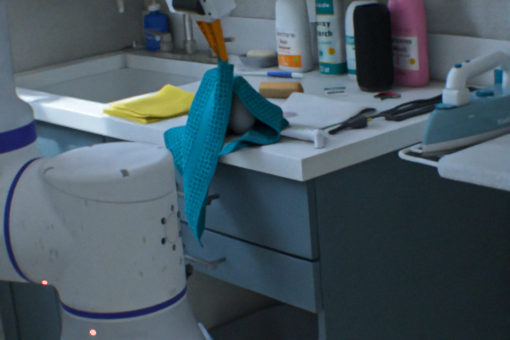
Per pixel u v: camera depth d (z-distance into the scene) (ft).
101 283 4.183
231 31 9.404
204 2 6.179
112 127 7.433
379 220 6.620
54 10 9.743
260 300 8.817
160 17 9.892
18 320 9.552
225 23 9.440
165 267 4.267
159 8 9.944
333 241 6.382
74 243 4.171
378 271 6.683
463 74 6.318
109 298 4.197
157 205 4.198
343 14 8.133
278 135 6.453
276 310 8.667
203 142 6.604
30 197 4.262
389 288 6.776
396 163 6.647
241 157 6.450
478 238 7.312
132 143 4.507
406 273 6.863
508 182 5.599
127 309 4.214
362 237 6.542
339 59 8.170
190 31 9.345
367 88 7.545
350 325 6.589
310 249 6.284
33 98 8.354
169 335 4.312
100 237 4.133
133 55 9.900
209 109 6.577
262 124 6.732
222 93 6.501
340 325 6.530
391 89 7.612
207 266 6.838
